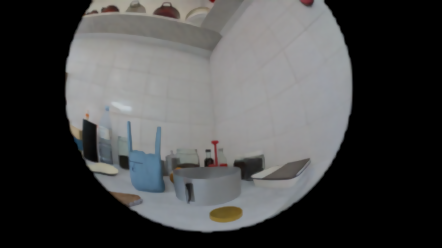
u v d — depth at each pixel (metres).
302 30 0.308
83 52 0.503
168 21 0.737
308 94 0.290
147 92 0.706
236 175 0.237
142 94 0.685
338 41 0.153
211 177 0.359
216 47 0.978
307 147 0.241
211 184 0.202
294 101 0.342
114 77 0.623
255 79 0.547
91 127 0.289
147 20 0.688
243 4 0.635
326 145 0.170
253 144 0.478
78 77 0.433
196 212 0.134
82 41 0.506
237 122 0.613
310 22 0.262
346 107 0.130
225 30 0.840
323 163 0.148
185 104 0.792
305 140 0.260
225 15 0.732
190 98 0.827
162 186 0.237
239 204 0.158
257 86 0.529
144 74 0.745
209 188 0.196
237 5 0.652
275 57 0.447
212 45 0.997
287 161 0.294
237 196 0.205
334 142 0.142
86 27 0.460
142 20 0.675
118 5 0.877
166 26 0.774
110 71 0.619
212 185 0.201
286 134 0.342
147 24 0.720
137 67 0.738
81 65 0.472
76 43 0.450
